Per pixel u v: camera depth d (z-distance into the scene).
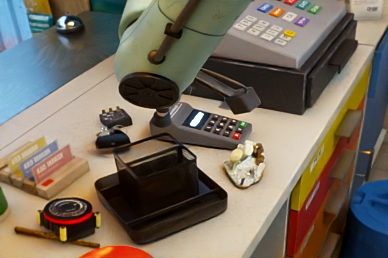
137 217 0.797
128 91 0.425
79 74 1.283
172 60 0.391
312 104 1.053
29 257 0.746
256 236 0.775
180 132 0.968
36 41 1.498
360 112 1.217
